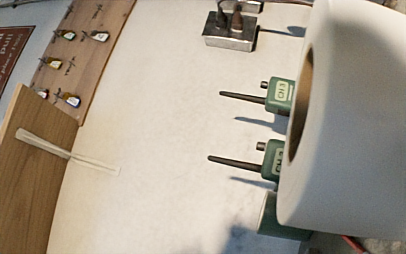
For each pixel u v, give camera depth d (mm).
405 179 97
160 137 636
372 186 104
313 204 119
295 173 139
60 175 628
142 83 685
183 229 569
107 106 681
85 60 723
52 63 727
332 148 103
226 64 667
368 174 102
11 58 805
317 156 106
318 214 123
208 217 570
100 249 578
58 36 775
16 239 478
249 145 602
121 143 646
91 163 638
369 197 107
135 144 640
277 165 369
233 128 618
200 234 561
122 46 731
